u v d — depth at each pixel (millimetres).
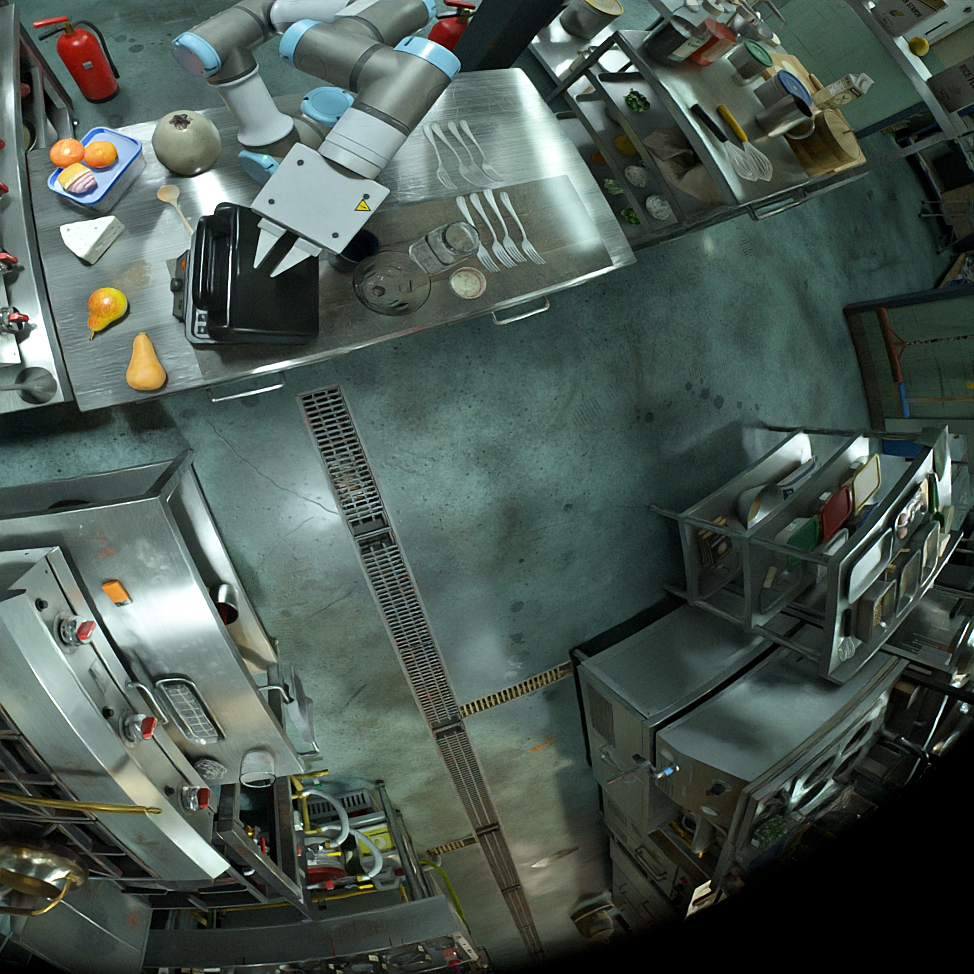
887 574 501
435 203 896
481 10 1058
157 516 759
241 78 553
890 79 1052
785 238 1756
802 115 688
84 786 329
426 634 1211
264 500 1346
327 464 1392
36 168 881
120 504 762
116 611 692
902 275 1788
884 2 423
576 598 1248
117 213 860
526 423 1450
